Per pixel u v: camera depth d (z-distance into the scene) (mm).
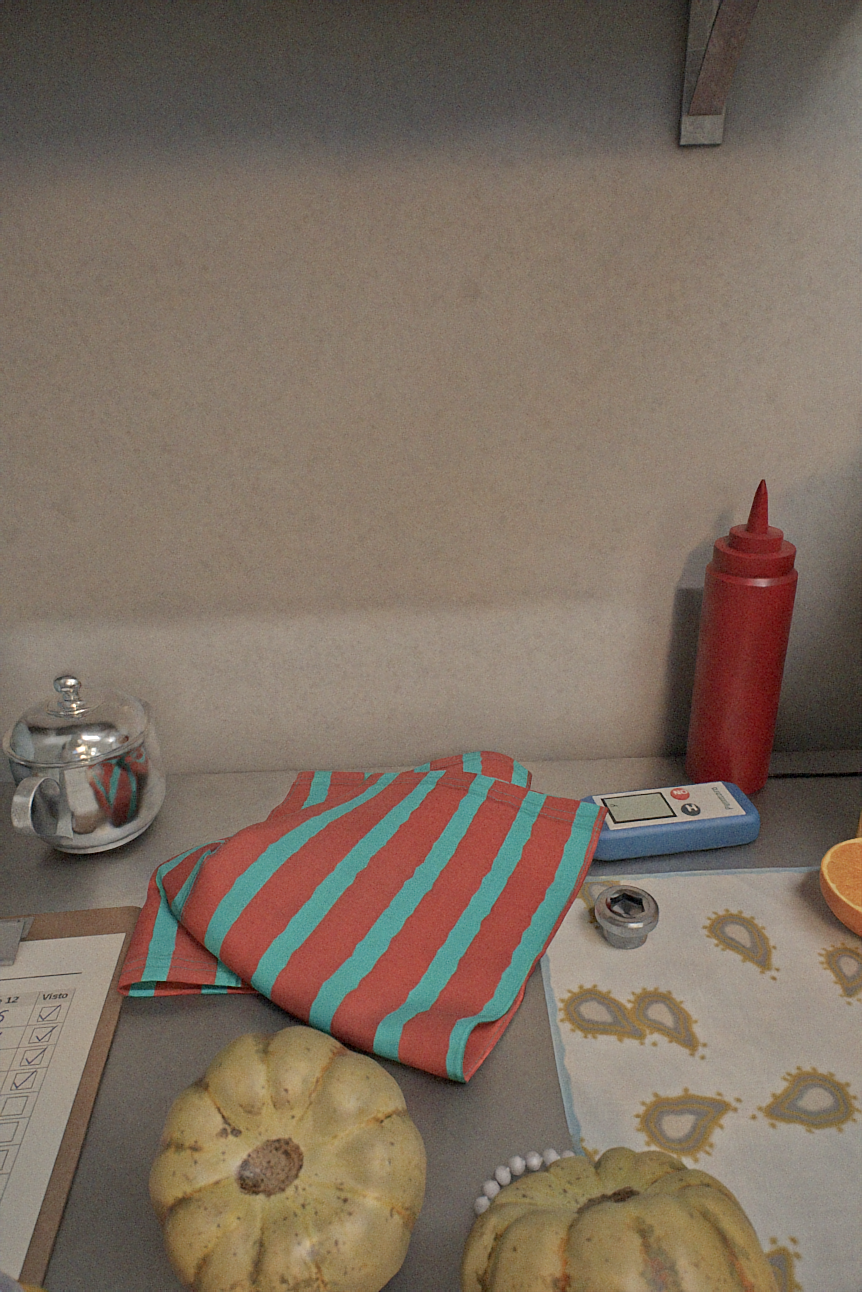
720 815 542
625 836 532
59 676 534
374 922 473
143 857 558
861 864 482
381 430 564
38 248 515
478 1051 416
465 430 565
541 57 481
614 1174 295
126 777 538
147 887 532
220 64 479
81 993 454
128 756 536
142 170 500
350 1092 300
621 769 632
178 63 479
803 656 638
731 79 469
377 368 548
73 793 524
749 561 531
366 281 527
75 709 535
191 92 484
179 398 553
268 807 603
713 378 554
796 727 663
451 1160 370
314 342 541
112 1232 347
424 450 570
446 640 627
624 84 487
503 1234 267
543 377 552
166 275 523
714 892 512
